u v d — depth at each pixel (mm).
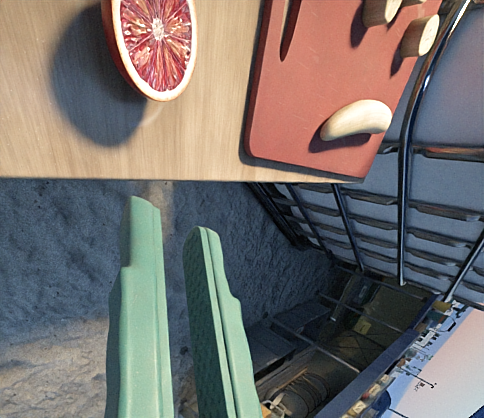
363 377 1495
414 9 351
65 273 904
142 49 173
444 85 447
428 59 423
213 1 215
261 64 260
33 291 870
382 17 293
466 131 467
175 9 171
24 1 157
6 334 890
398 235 851
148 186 923
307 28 269
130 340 62
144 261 75
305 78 300
